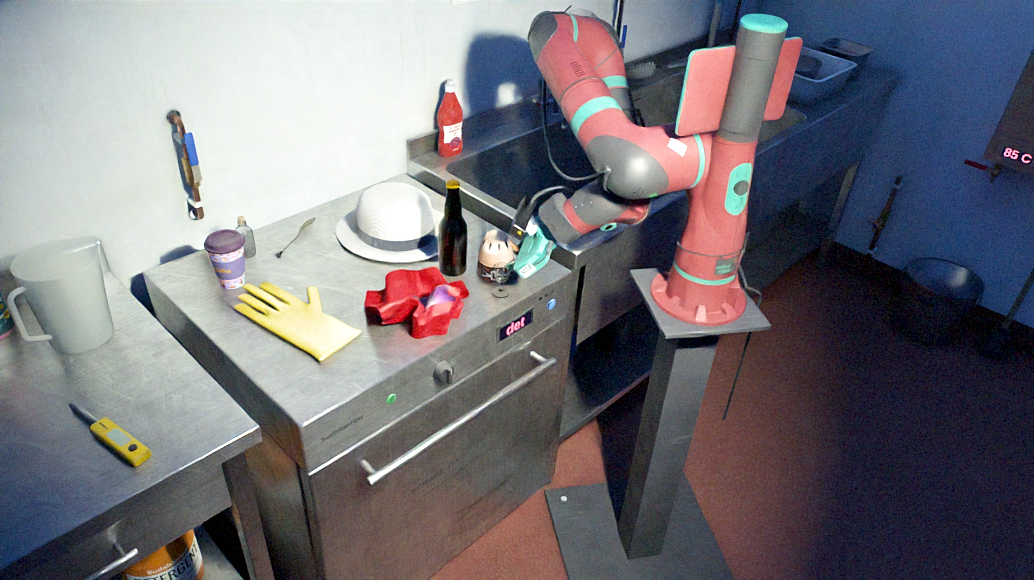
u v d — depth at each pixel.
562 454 2.526
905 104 3.029
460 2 2.099
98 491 1.237
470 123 2.323
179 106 1.672
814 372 2.915
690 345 1.727
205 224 1.850
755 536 2.304
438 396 1.639
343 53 1.908
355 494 1.584
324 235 1.873
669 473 1.996
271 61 1.779
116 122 1.592
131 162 1.653
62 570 1.238
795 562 2.239
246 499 1.468
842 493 2.452
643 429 1.983
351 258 1.799
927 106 2.975
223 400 1.411
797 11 3.186
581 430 2.617
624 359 2.619
